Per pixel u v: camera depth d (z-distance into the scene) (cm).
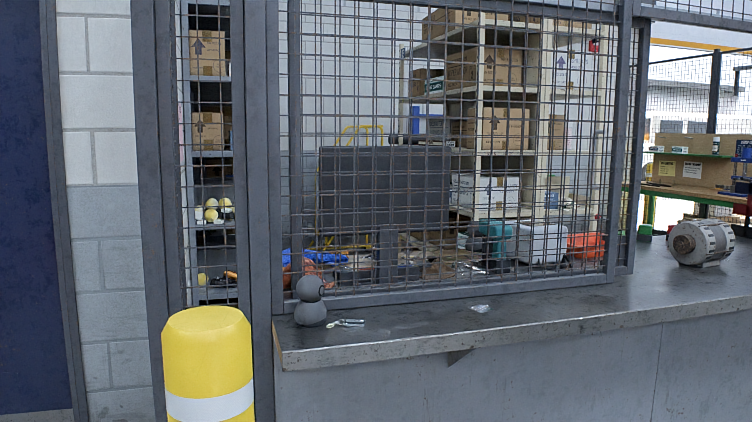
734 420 188.2
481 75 311.4
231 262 310.9
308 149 585.9
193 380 90.4
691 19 155.5
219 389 91.8
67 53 176.6
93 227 187.5
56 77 175.7
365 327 123.8
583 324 131.0
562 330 129.4
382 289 143.4
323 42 573.2
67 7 174.4
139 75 113.0
